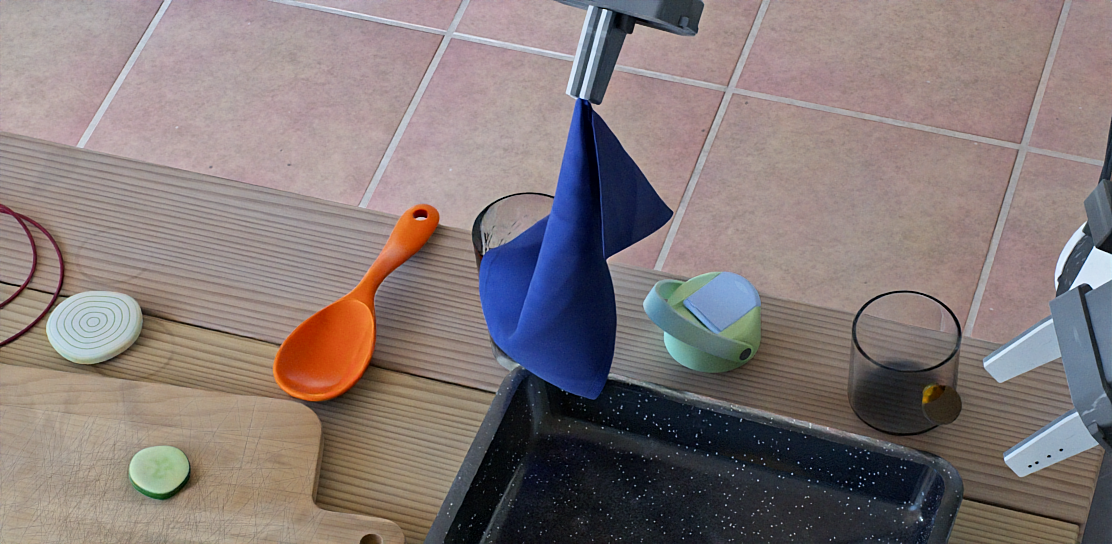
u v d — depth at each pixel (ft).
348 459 7.446
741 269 11.795
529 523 7.289
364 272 7.877
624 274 7.852
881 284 11.724
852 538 7.236
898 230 11.918
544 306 7.150
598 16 6.894
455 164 12.225
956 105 12.392
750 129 12.323
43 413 7.490
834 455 7.272
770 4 12.836
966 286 11.707
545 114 12.410
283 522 7.240
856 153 12.215
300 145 12.319
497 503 7.305
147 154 12.303
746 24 12.754
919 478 7.222
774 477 7.348
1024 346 6.749
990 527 7.258
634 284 7.827
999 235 11.893
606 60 6.904
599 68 6.888
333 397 7.518
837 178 12.121
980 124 12.313
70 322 7.728
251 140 12.345
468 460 7.240
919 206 12.005
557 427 7.479
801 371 7.611
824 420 7.500
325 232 7.979
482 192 12.113
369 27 12.794
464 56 12.658
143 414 7.481
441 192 12.118
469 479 7.200
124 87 12.576
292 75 12.603
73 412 7.490
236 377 7.637
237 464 7.365
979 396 7.542
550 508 7.319
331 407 7.562
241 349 7.701
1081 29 12.686
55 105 12.512
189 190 8.096
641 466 7.402
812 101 12.428
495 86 12.530
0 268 7.916
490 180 12.158
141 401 7.510
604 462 7.413
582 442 7.458
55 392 7.536
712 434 7.360
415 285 7.842
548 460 7.421
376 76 12.587
